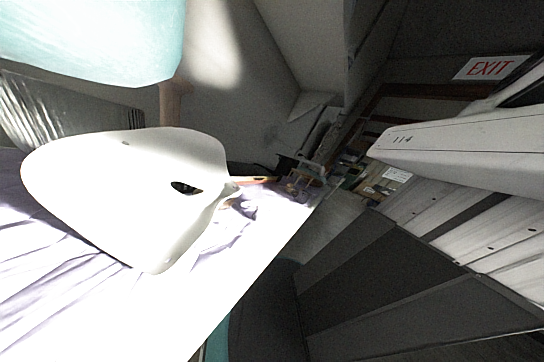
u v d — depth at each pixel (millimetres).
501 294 169
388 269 289
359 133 3234
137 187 112
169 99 188
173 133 134
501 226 191
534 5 616
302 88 503
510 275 171
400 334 236
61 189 79
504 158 106
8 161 128
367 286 314
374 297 292
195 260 92
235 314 427
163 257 83
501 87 155
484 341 817
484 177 146
